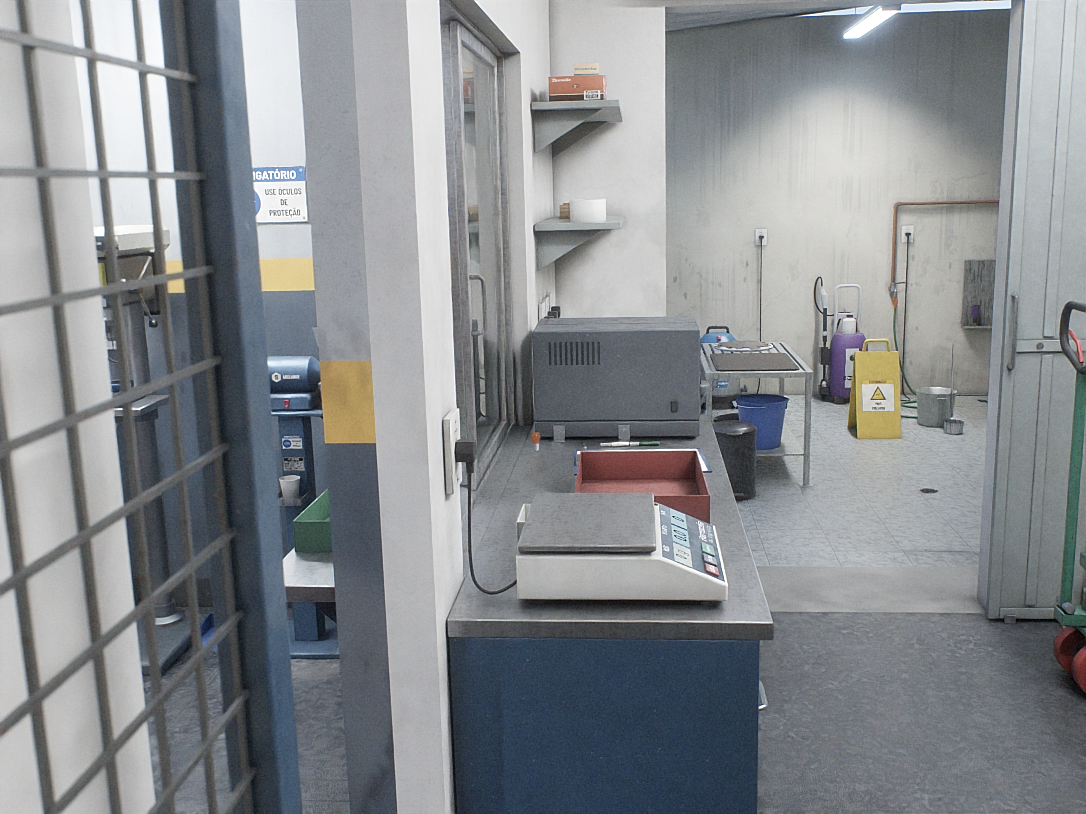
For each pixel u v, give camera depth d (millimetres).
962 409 7642
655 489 2349
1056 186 3660
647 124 3804
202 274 579
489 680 1694
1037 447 3841
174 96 577
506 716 1704
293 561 1960
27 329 539
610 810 1722
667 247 8121
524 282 2948
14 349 528
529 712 1699
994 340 3971
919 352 8127
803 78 7803
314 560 1963
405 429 1550
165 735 537
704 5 3715
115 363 4138
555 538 1725
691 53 7830
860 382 6846
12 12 528
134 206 4010
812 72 7789
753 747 1681
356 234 1499
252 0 3827
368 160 1478
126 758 639
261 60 3866
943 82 7732
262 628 635
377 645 1621
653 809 1716
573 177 3861
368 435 1556
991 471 4017
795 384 8250
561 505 1902
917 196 7903
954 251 7960
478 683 1696
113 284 484
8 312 401
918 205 7915
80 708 587
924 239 7960
